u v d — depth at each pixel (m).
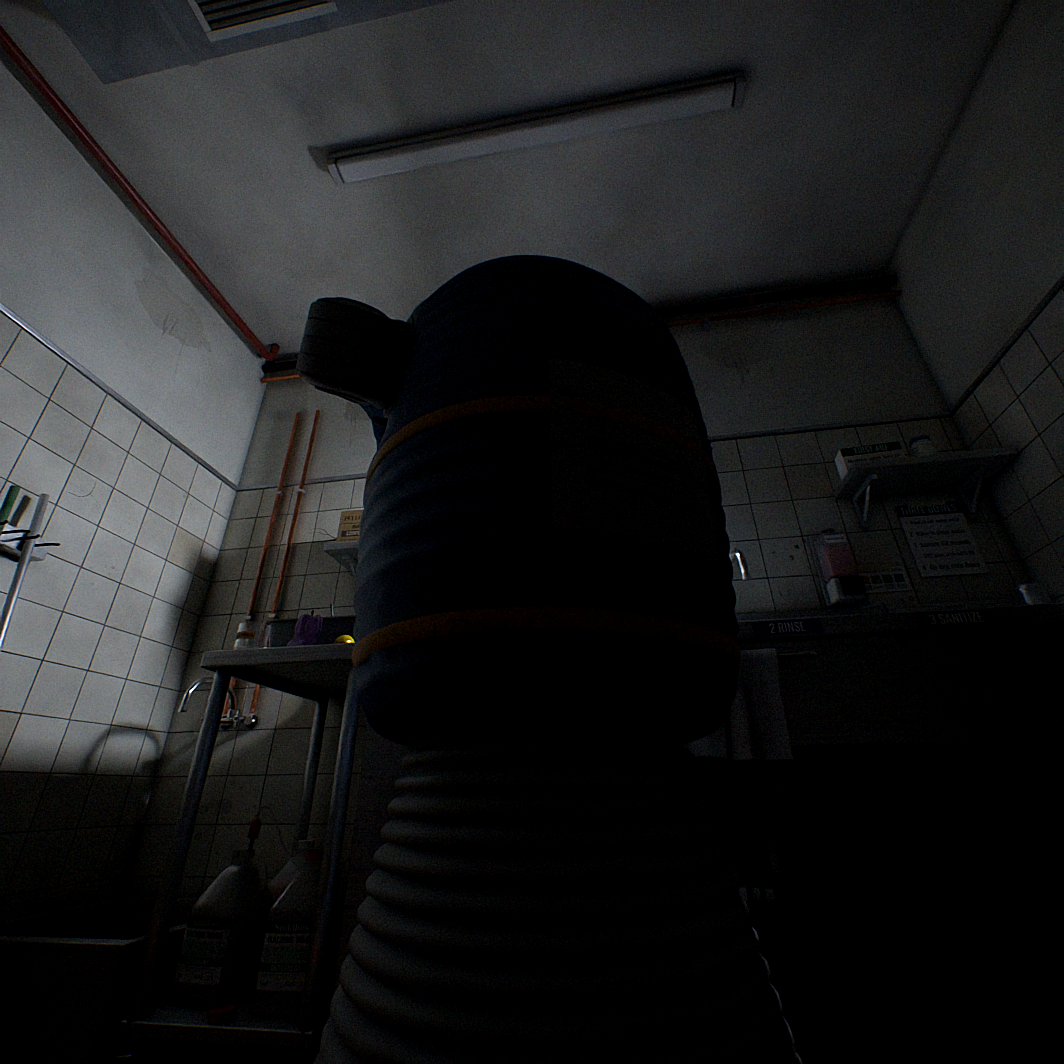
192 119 1.896
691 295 2.589
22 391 1.645
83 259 1.885
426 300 0.731
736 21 1.670
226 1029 1.076
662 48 1.729
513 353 0.583
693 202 2.181
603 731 0.487
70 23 1.505
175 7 1.476
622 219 2.242
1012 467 1.813
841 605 1.838
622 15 1.655
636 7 1.638
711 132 1.950
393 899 0.439
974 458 1.778
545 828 0.428
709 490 0.612
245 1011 1.155
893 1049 1.253
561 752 0.463
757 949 0.454
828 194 2.157
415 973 0.390
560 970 0.373
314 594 2.226
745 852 1.574
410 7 1.481
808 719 1.139
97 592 1.828
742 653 1.172
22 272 1.677
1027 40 1.606
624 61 1.759
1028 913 1.410
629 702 0.465
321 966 1.104
